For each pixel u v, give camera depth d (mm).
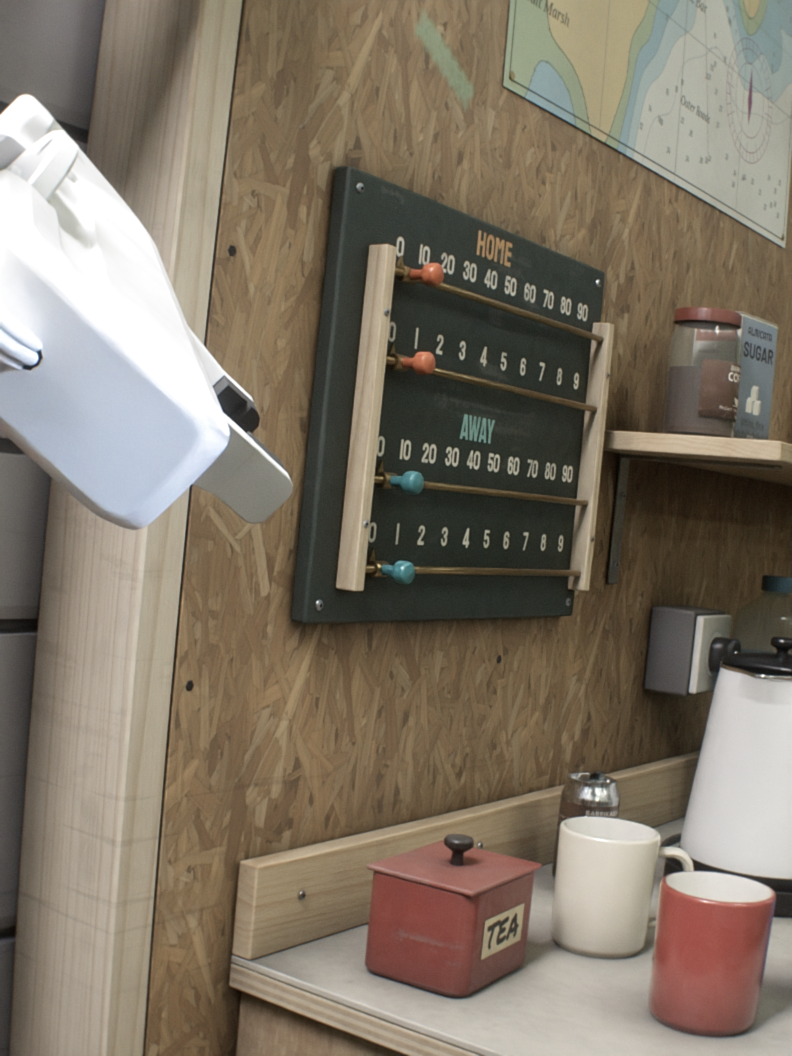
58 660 897
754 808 1184
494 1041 835
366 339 985
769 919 877
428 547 1084
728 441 1230
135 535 859
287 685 980
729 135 1542
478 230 1105
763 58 1615
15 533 893
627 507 1402
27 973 903
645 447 1278
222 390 428
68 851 883
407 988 917
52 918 890
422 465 1068
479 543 1145
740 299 1607
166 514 868
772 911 881
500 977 949
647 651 1471
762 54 1611
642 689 1470
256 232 914
